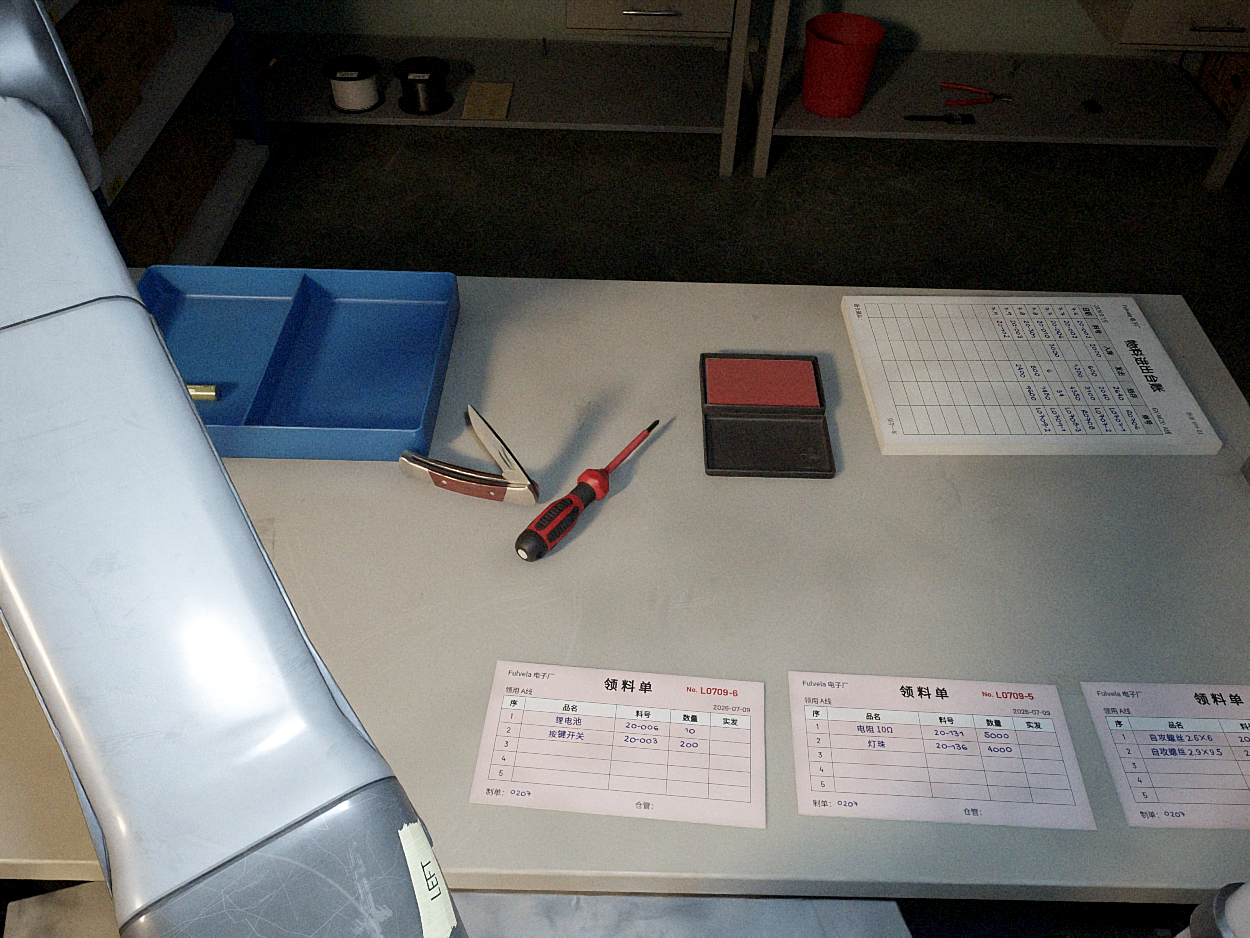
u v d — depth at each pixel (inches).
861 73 107.16
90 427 9.78
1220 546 30.86
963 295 39.57
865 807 24.67
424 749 25.54
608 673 27.16
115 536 9.67
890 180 113.30
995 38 123.61
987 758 25.66
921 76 118.72
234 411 33.80
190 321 37.09
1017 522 31.35
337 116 108.68
